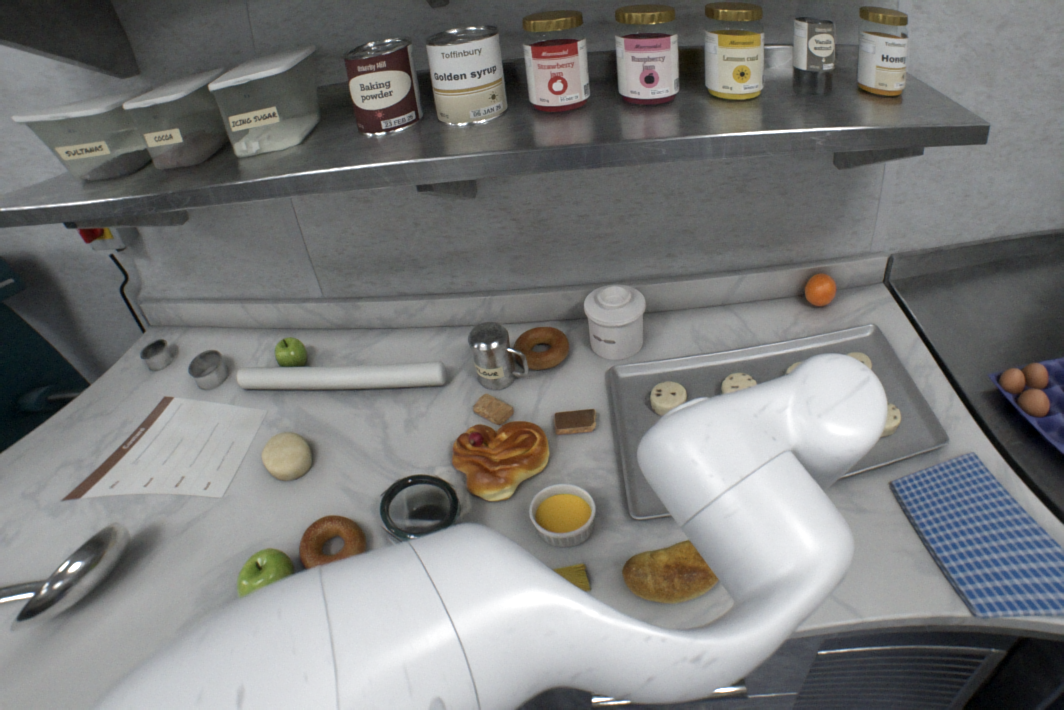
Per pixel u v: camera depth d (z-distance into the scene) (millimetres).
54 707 550
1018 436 712
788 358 970
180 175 728
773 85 830
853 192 1051
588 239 1081
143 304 1115
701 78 878
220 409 906
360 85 729
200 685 140
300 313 1119
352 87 740
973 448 707
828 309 1077
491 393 964
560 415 890
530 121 754
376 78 723
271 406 925
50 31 716
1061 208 1090
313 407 930
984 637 694
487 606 173
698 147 675
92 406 913
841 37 906
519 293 1107
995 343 895
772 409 289
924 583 555
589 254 1096
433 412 926
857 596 553
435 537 206
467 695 155
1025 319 937
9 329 1040
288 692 139
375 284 1118
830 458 274
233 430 860
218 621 157
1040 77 932
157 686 142
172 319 1134
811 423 281
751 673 684
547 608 178
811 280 1077
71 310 1153
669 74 750
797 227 1083
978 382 821
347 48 895
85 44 762
